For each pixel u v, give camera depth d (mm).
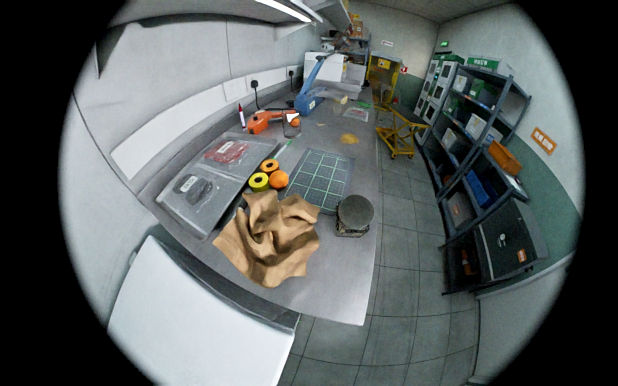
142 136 210
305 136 579
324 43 1333
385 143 2304
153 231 297
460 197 1148
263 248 217
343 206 271
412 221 1301
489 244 543
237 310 195
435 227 1251
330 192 387
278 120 616
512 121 632
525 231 286
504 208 495
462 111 1271
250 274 226
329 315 193
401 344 540
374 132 667
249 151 485
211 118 496
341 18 1115
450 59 1210
